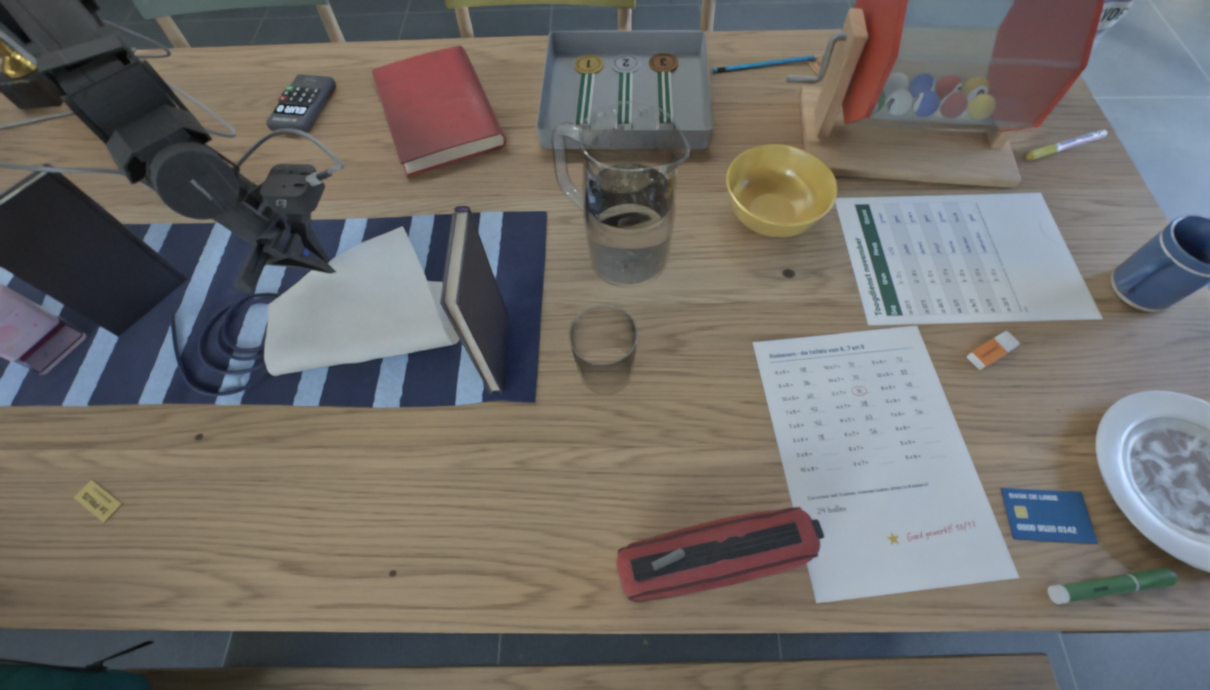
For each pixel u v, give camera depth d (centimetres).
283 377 67.8
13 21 57.0
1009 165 78.3
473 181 82.1
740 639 119.8
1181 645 116.1
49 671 66.9
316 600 56.3
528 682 78.4
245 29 227.7
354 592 56.6
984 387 64.6
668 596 52.8
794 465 61.1
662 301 71.4
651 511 59.4
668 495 60.1
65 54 46.2
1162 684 113.0
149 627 55.6
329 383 67.2
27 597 57.3
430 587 56.6
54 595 57.3
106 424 66.1
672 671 78.5
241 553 58.7
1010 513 57.8
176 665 120.9
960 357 66.5
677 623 54.3
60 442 65.2
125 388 67.9
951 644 117.8
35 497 62.2
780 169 77.3
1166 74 198.2
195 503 61.3
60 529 60.5
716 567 51.6
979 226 75.4
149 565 58.4
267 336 68.8
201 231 79.1
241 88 93.9
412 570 57.4
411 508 60.3
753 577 52.5
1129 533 56.6
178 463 63.5
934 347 67.2
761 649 118.7
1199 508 57.0
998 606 54.0
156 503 61.5
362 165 84.4
